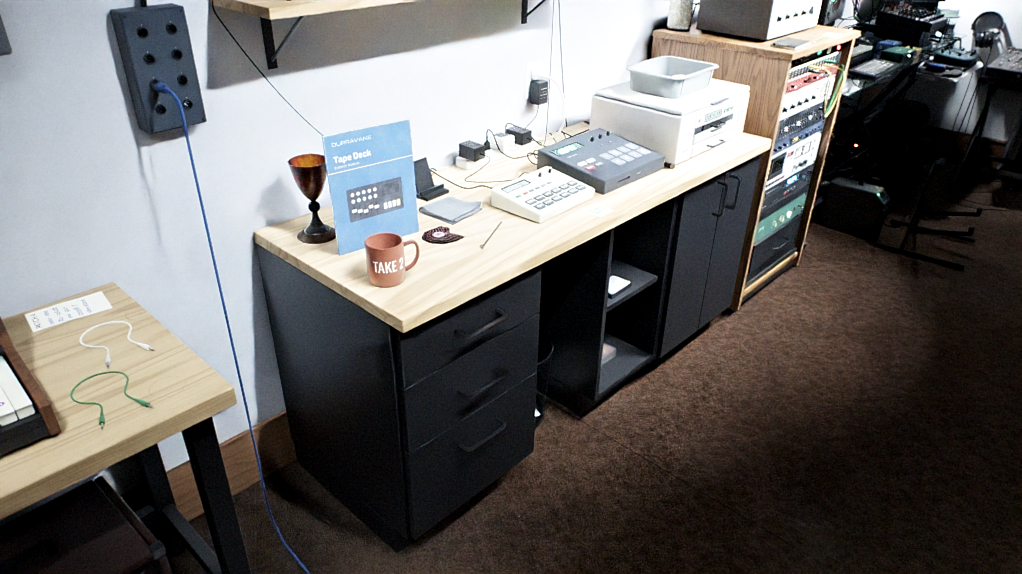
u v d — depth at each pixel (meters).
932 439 2.259
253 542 1.875
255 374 1.929
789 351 2.668
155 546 1.309
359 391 1.659
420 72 1.969
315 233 1.705
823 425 2.309
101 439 1.105
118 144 1.466
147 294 1.627
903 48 3.577
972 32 4.187
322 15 1.694
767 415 2.348
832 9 2.980
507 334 1.736
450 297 1.493
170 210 1.595
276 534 1.898
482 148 2.092
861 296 3.027
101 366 1.266
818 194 3.999
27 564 1.273
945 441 2.252
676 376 2.524
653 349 2.439
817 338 2.746
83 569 1.265
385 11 1.816
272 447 2.054
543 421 2.306
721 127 2.284
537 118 2.401
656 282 2.322
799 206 2.997
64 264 1.473
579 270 2.092
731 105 2.307
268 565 1.813
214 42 1.533
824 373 2.552
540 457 2.163
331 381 1.747
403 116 1.981
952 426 2.314
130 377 1.240
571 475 2.101
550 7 2.253
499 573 1.803
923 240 3.507
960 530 1.944
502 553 1.856
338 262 1.616
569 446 2.207
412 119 2.008
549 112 2.435
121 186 1.500
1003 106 4.212
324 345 1.701
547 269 2.185
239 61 1.588
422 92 1.999
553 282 2.188
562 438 2.238
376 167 1.619
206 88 1.556
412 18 1.885
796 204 2.979
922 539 1.916
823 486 2.077
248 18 1.568
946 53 4.000
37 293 1.455
